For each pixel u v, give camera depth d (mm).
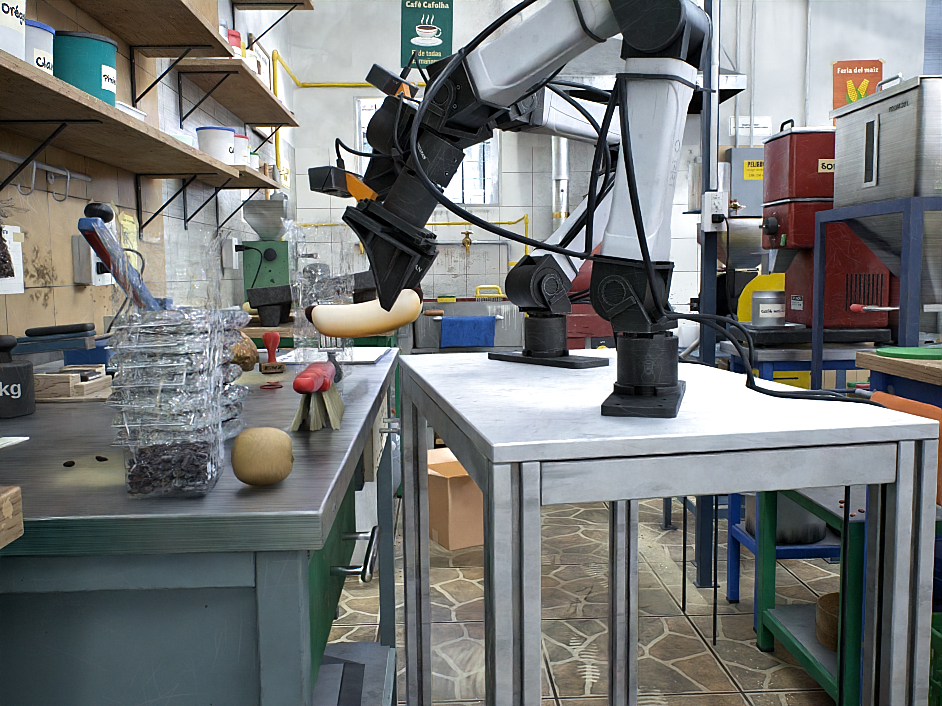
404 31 4847
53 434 912
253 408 1069
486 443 686
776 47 4937
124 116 1522
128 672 672
